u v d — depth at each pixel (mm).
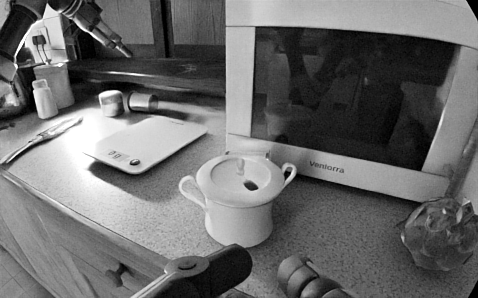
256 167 286
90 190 368
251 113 372
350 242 277
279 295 223
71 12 519
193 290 75
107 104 645
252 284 234
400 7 235
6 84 424
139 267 279
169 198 352
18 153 457
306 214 322
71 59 1073
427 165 290
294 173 288
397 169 310
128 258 282
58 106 733
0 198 625
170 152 440
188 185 380
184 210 330
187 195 268
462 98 241
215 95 833
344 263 252
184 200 348
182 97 825
